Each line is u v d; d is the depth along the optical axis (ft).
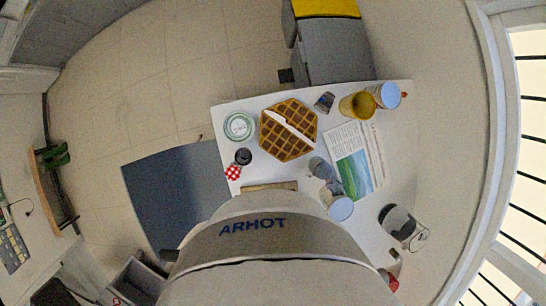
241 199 0.305
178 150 2.518
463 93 1.083
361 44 2.231
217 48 3.622
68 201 3.791
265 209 0.175
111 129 3.649
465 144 1.192
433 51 1.283
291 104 1.664
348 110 1.483
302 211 0.181
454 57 1.041
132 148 3.848
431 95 1.545
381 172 1.934
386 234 2.202
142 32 3.211
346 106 1.500
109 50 3.122
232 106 1.657
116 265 4.573
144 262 4.614
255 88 3.921
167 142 3.944
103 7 1.947
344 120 1.792
